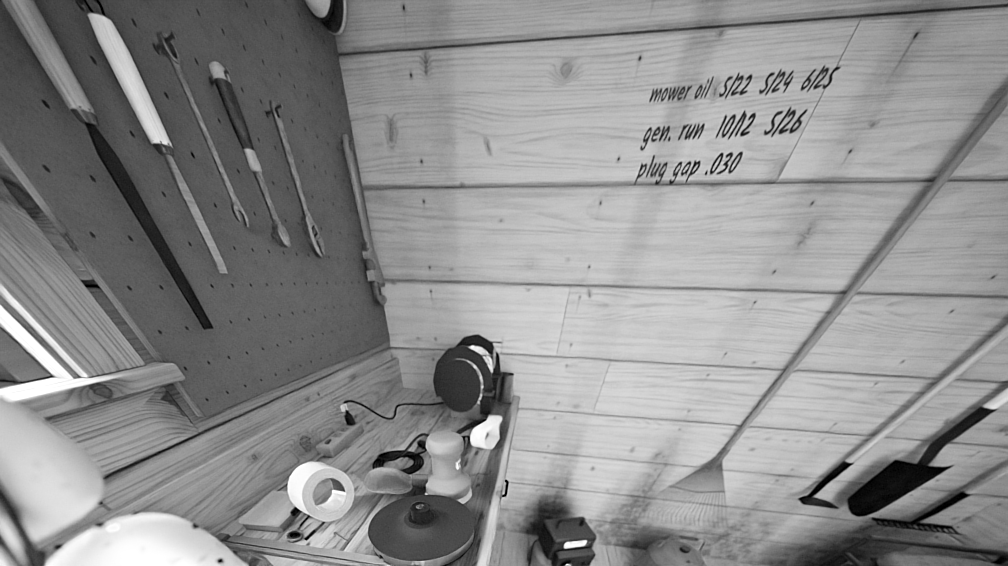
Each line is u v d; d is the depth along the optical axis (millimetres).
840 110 640
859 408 1047
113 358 390
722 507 1466
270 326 609
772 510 1426
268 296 595
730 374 1040
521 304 996
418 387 1280
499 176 795
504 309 1015
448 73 692
